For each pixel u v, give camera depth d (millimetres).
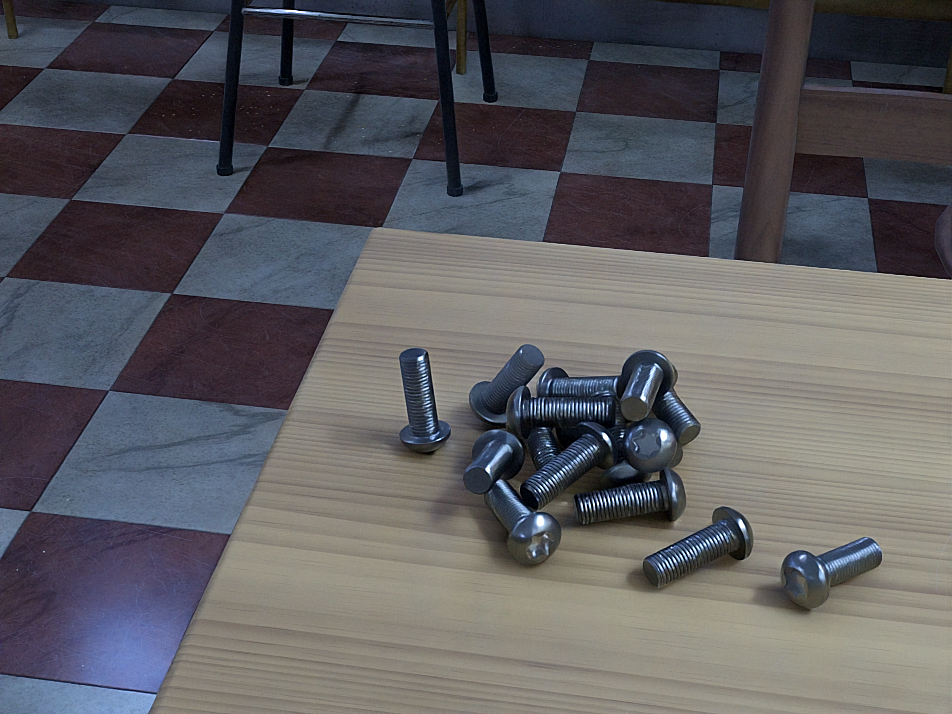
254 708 493
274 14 2353
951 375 668
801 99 1084
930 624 533
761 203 1110
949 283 737
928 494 596
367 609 534
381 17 2333
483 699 498
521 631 526
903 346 688
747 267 747
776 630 529
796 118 1089
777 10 1057
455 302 713
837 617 535
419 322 697
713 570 555
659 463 569
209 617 529
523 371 603
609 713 494
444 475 600
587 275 737
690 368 669
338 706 495
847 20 2915
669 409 604
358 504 583
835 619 534
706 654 518
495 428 628
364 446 615
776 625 531
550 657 515
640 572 553
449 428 611
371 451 612
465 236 768
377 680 505
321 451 612
